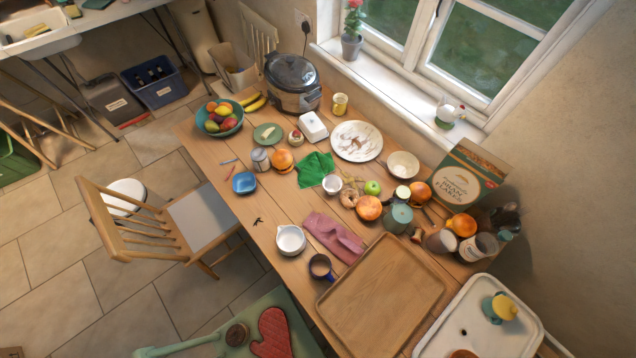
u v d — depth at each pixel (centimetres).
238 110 128.4
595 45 57.6
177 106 236.5
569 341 120.8
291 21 142.7
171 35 241.2
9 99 196.8
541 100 72.0
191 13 205.8
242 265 167.0
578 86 64.0
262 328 108.6
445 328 84.9
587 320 105.1
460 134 107.5
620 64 56.4
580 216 82.5
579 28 68.8
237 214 105.5
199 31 219.2
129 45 224.6
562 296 107.9
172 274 163.3
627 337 95.3
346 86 138.7
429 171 118.0
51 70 201.6
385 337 84.3
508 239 74.8
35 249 169.3
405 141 127.6
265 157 107.7
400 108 114.4
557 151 76.5
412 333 83.4
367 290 91.4
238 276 163.5
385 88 120.8
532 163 84.5
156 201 156.4
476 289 91.1
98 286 158.9
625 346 98.3
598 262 86.9
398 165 118.5
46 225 177.6
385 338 84.2
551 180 83.0
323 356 106.5
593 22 66.2
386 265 95.9
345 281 92.8
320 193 111.1
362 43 123.3
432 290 91.9
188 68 263.5
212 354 142.7
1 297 154.8
